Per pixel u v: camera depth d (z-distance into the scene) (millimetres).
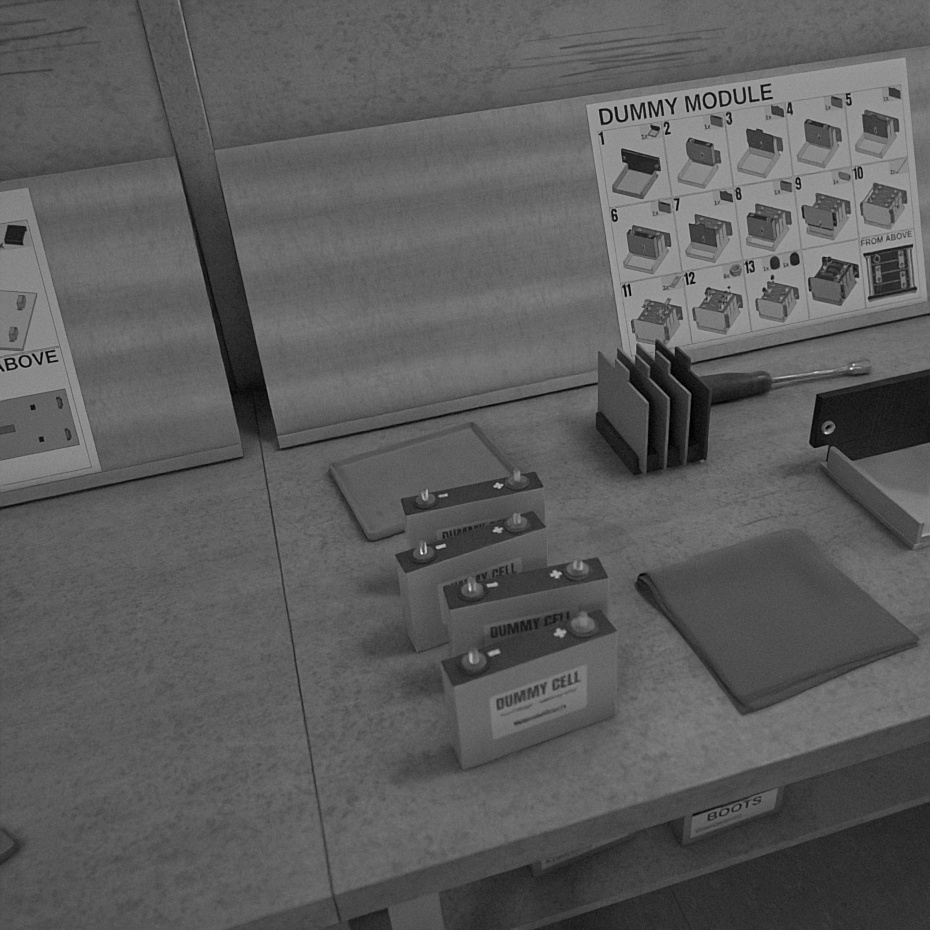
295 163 974
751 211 1092
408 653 728
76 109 929
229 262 1049
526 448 968
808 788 1338
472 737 614
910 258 1146
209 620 779
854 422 864
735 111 1071
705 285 1092
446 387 1042
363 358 1017
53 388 952
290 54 956
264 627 767
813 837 1287
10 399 944
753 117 1076
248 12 926
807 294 1123
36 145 937
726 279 1097
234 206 966
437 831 591
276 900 560
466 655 600
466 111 1036
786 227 1105
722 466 911
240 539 873
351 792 622
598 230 1055
